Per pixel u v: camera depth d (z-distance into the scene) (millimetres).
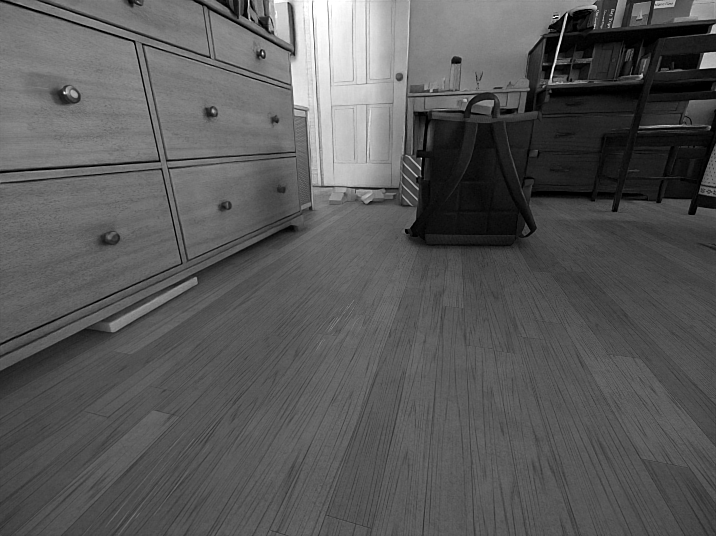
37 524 390
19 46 566
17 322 596
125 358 692
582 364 656
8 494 424
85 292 705
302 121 1958
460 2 2674
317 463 460
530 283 1031
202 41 960
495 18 2649
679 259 1220
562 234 1561
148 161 827
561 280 1050
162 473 449
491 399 570
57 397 587
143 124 802
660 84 1953
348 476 442
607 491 419
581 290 978
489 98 1183
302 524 387
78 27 650
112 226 749
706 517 389
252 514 398
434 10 2738
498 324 803
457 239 1389
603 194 2682
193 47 930
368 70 2846
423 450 477
